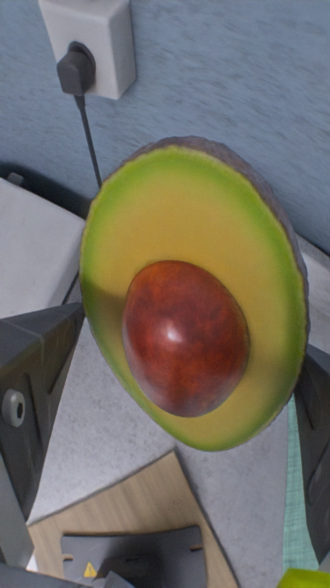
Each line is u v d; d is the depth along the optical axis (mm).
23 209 449
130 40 233
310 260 324
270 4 165
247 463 334
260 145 276
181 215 62
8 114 445
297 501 312
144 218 66
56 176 559
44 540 295
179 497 315
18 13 272
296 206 310
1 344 55
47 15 211
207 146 54
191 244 65
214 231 61
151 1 200
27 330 66
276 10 165
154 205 63
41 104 386
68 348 85
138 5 207
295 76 191
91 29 203
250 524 309
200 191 57
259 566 290
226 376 69
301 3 158
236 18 181
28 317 75
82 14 197
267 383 79
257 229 57
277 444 338
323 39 164
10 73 354
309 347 86
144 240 70
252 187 52
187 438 113
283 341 69
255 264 61
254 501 318
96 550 286
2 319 69
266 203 53
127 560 283
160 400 75
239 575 289
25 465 54
